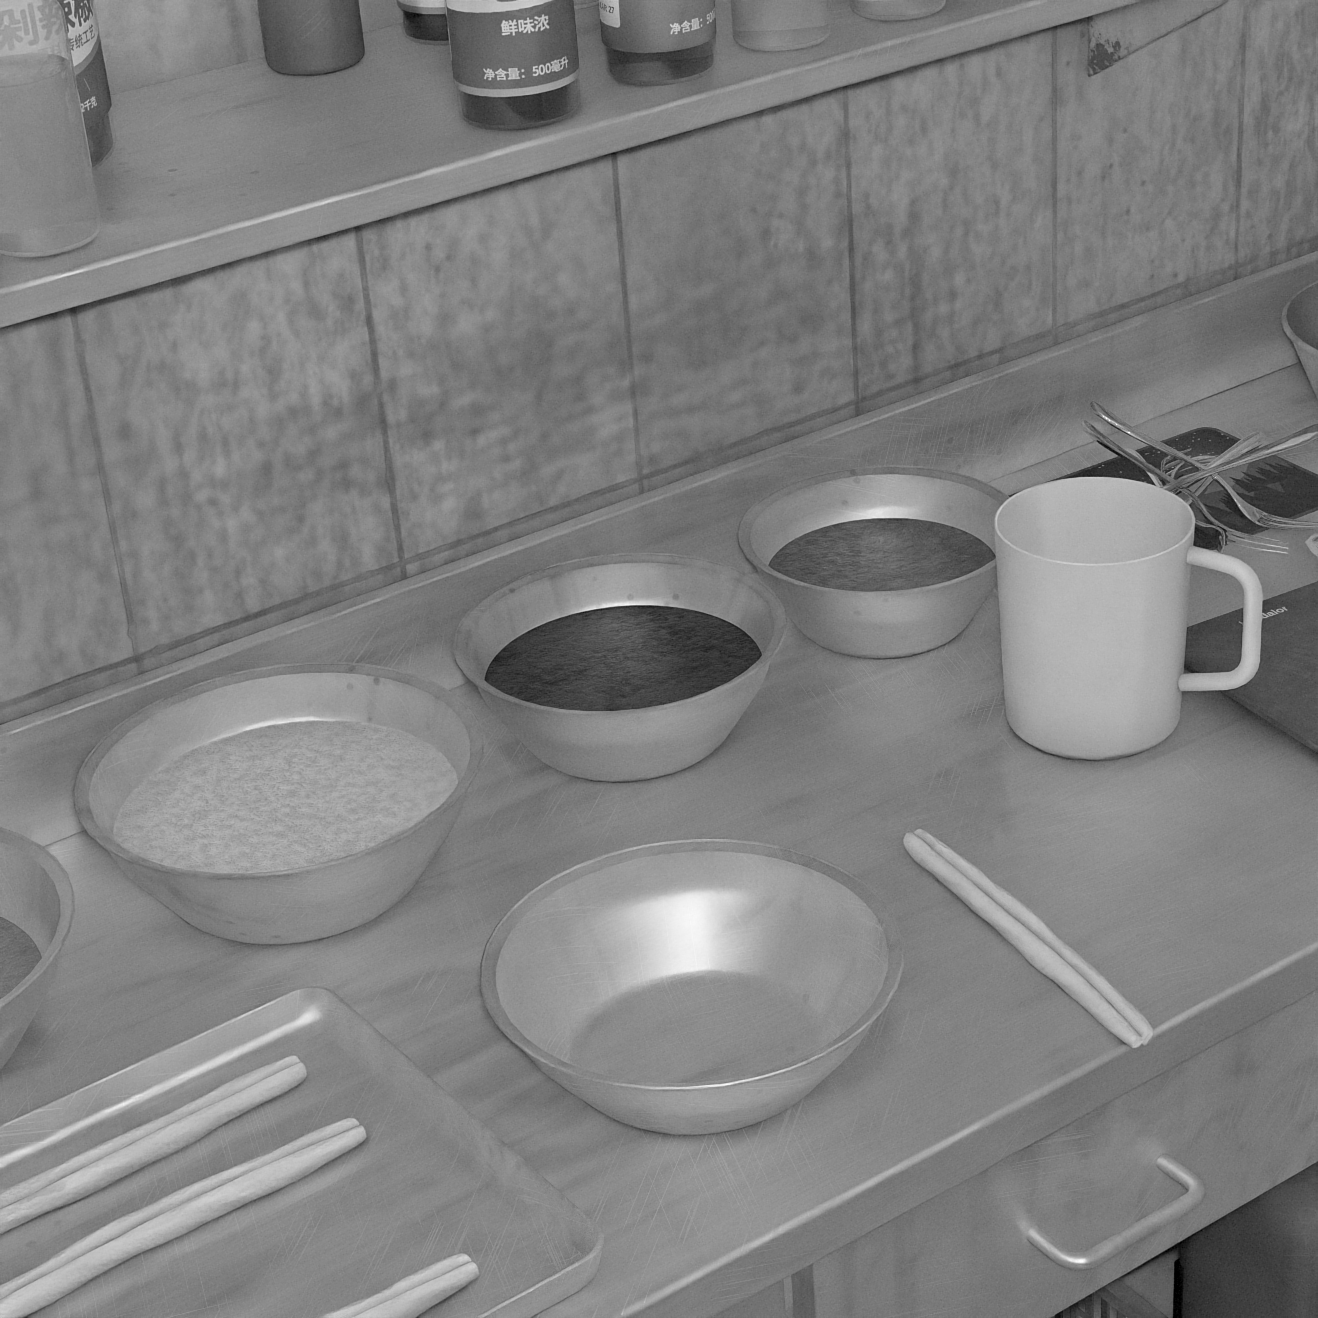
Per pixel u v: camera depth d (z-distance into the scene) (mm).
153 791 1697
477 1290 1340
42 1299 1344
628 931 1557
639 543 1936
